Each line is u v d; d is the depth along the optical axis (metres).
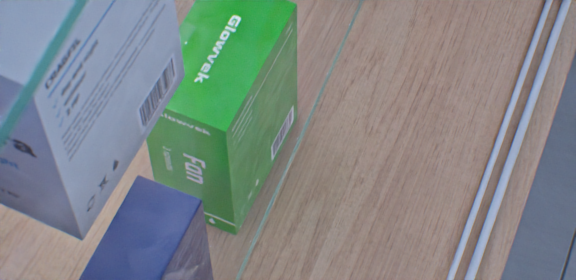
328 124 1.041
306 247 0.982
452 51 1.078
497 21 1.094
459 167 1.018
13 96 0.515
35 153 0.555
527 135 1.033
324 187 1.010
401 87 1.059
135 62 0.596
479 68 1.069
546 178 1.720
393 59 1.074
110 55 0.564
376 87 1.060
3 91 0.516
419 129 1.038
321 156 1.025
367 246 0.982
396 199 1.003
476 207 0.992
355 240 0.985
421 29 1.091
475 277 0.967
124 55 0.579
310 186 1.010
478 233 0.987
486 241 0.977
